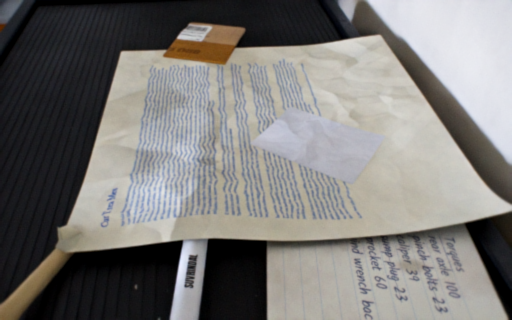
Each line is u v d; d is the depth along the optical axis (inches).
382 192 14.79
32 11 26.23
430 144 16.37
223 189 14.06
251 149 16.48
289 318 11.17
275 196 14.25
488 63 16.45
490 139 16.62
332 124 17.82
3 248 13.11
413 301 11.56
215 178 14.50
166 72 20.95
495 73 16.10
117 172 15.44
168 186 14.33
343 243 12.99
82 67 21.30
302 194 14.53
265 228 13.01
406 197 14.55
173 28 24.72
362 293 11.73
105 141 16.93
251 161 15.81
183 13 26.32
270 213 13.56
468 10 17.44
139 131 17.42
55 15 26.03
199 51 22.34
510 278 12.02
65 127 17.68
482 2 16.56
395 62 20.89
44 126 17.67
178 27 24.83
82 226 13.22
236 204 13.60
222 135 17.17
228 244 13.28
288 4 27.59
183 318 10.67
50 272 11.82
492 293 11.75
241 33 23.94
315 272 12.22
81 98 19.29
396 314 11.27
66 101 19.11
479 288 11.87
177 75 20.75
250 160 15.86
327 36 24.16
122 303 11.76
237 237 12.57
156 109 18.59
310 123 17.87
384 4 25.13
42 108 18.63
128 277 12.34
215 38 23.38
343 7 32.09
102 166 15.79
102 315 11.46
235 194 13.96
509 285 11.92
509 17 15.19
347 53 22.11
